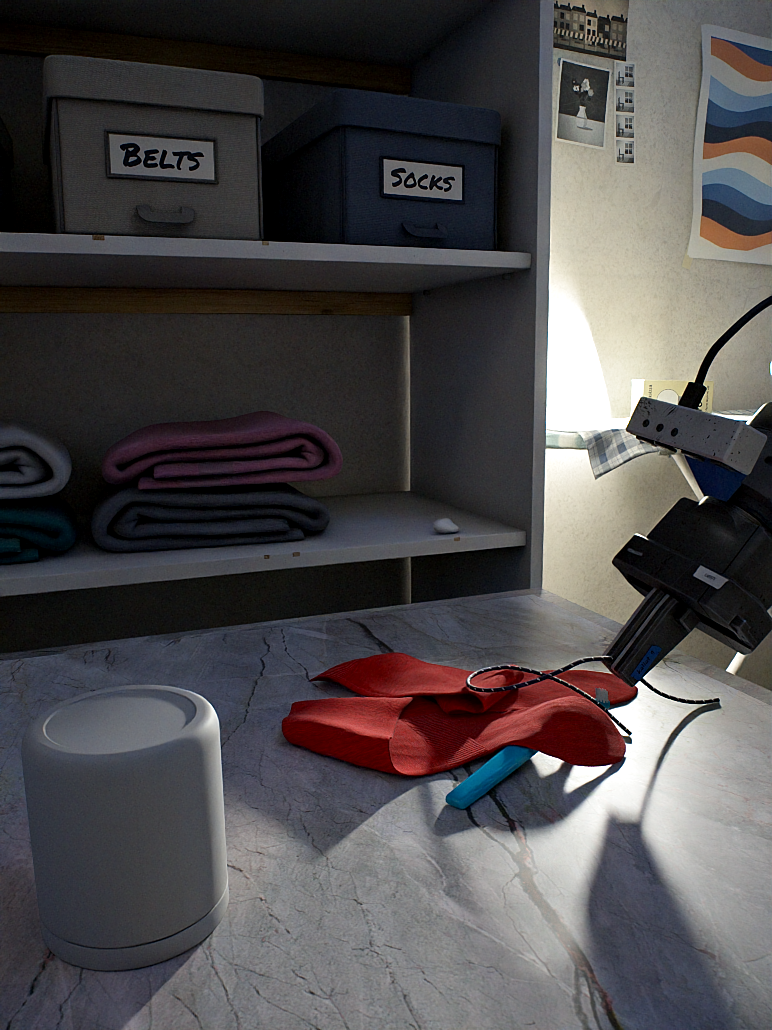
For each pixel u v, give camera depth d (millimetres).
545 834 418
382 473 1340
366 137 892
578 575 1511
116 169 795
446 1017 299
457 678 605
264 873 387
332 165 906
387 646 701
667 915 353
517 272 995
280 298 1216
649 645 533
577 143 1365
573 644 701
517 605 816
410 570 1386
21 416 1133
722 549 520
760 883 374
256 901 367
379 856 401
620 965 324
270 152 1063
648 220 1443
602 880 379
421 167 925
